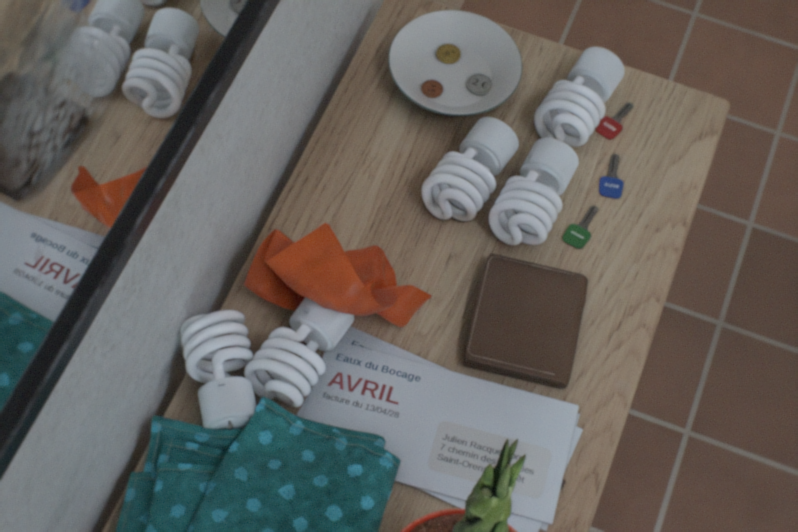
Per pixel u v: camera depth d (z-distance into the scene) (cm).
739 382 211.8
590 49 133.5
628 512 199.8
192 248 112.6
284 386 112.8
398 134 132.4
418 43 136.1
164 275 107.9
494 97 132.9
